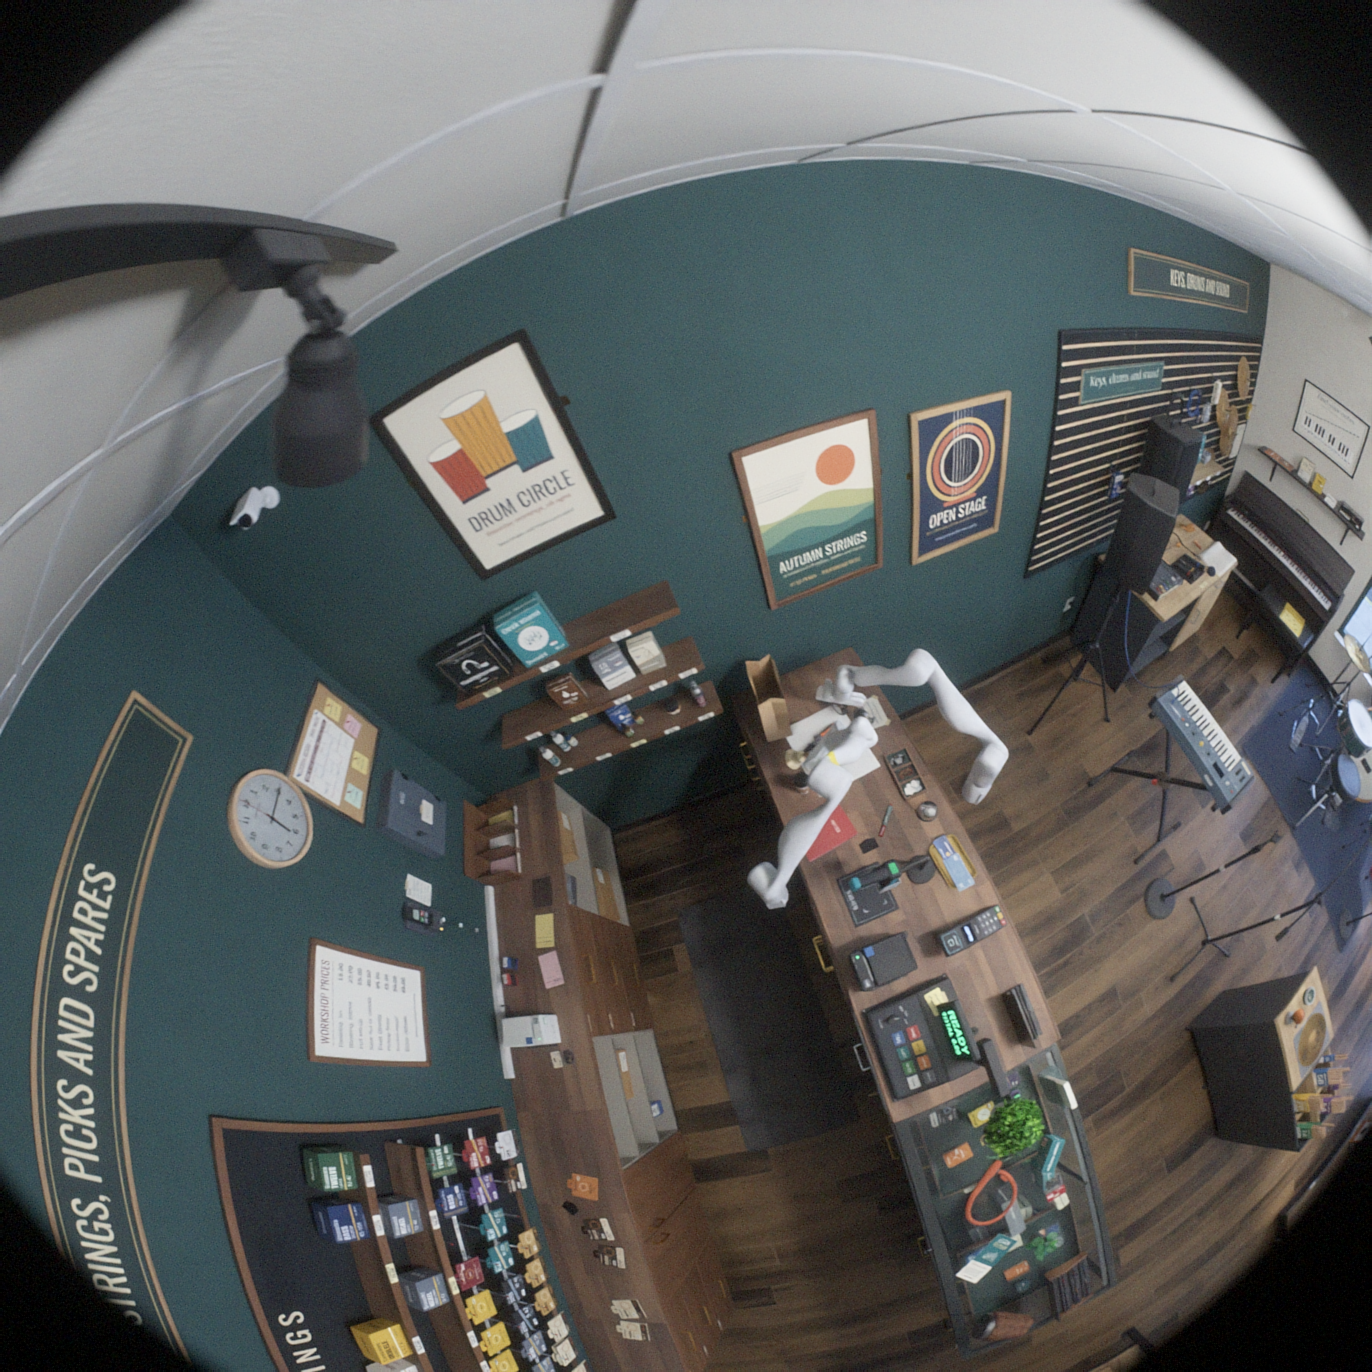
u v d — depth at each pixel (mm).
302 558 1187
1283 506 1229
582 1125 1226
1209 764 1125
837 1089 1639
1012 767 2311
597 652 1718
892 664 2316
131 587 727
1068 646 2573
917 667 1301
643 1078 1690
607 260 837
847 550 1678
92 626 584
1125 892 1585
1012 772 2294
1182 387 1154
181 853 707
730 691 2161
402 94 90
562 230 754
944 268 900
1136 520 1236
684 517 1453
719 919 2428
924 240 833
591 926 1997
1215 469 1357
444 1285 403
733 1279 1006
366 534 1210
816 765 1166
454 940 1605
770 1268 1017
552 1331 433
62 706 465
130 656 703
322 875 1155
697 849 2743
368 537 1219
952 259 874
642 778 2551
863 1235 1027
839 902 1473
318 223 193
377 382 909
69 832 404
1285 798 1146
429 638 1556
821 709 1975
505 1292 499
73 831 413
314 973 923
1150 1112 751
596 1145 1161
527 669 1574
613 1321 570
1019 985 1031
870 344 1098
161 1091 313
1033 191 624
